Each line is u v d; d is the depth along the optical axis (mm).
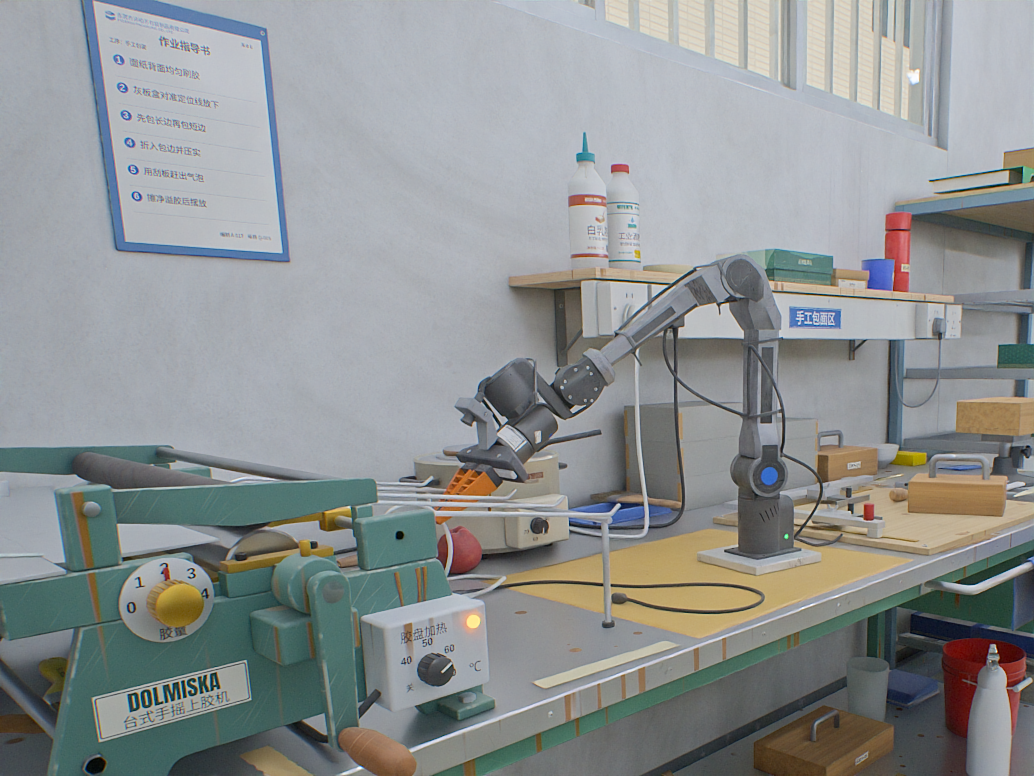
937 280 2882
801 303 1965
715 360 2142
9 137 1119
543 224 1729
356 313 1476
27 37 1120
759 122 2155
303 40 1363
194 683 654
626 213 1665
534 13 1697
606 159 1823
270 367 1385
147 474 840
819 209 2373
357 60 1427
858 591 1224
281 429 1409
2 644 1019
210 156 1284
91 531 595
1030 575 1616
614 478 1946
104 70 1179
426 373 1583
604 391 1895
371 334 1499
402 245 1521
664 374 2021
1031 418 2061
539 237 1725
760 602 1141
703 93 2004
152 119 1225
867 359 2634
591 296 1536
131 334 1242
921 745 2223
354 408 1493
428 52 1513
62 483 1203
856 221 2506
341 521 820
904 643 2872
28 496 909
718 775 2077
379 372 1518
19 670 932
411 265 1537
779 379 2335
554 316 1775
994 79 3001
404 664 730
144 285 1246
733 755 2180
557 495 1438
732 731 2368
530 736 874
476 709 802
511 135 1652
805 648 2577
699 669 995
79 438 1212
